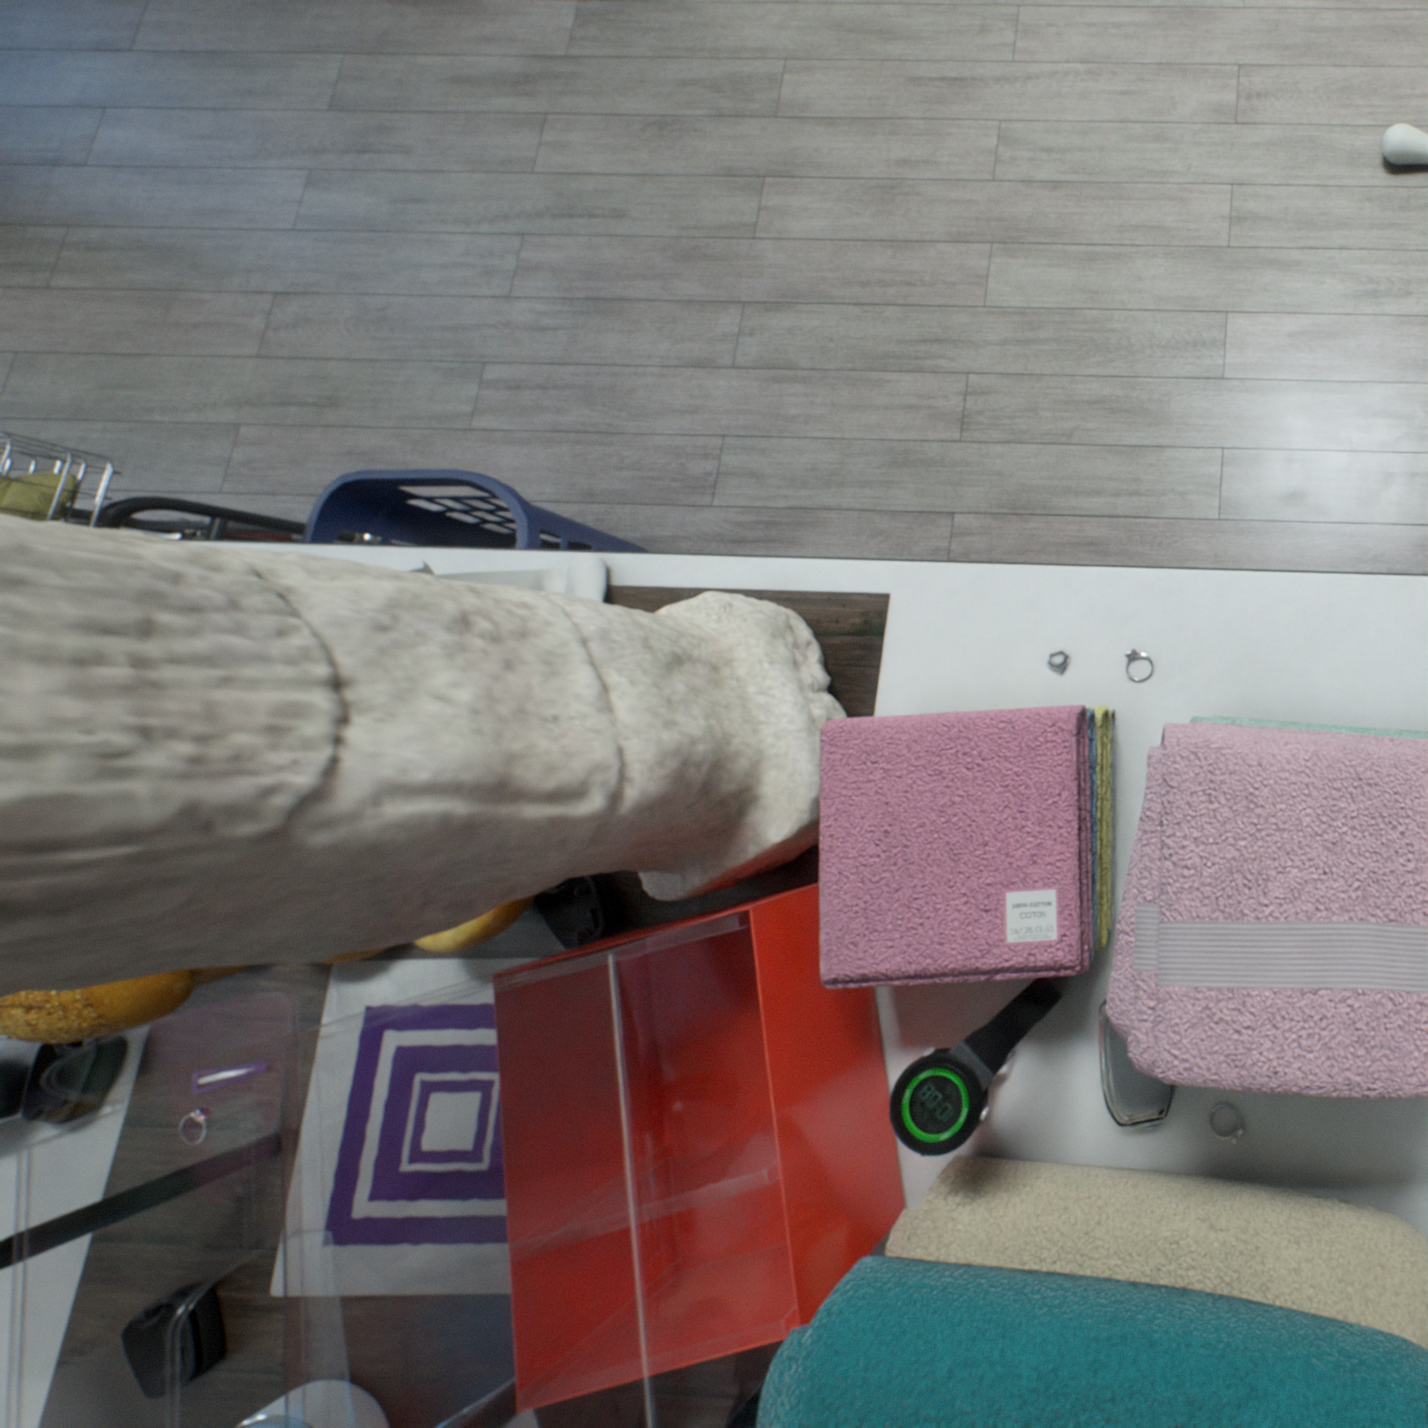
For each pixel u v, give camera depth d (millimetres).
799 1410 243
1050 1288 278
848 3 1521
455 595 249
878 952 319
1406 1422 248
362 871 206
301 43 1527
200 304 1428
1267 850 269
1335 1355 264
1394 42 1481
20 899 151
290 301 1425
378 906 224
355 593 221
